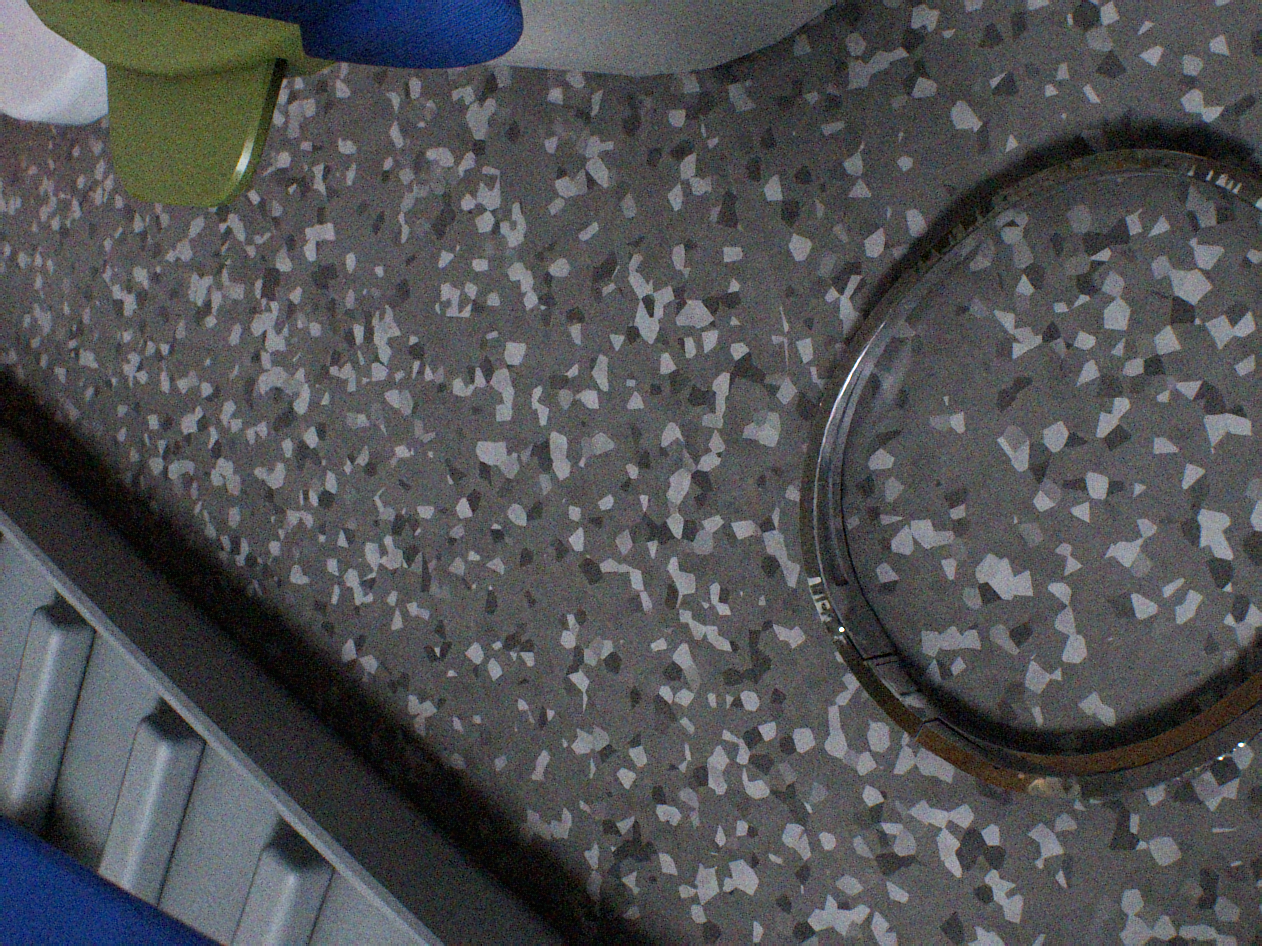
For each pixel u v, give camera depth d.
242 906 0.247
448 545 0.222
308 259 0.237
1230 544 0.157
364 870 0.206
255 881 0.231
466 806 0.222
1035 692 0.170
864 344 0.176
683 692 0.199
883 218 0.179
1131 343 0.162
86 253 0.272
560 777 0.211
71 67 0.256
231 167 0.149
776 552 0.190
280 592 0.244
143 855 0.251
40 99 0.262
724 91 0.192
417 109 0.223
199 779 0.252
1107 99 0.163
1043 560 0.169
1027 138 0.168
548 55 0.173
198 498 0.255
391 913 0.202
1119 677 0.164
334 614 0.237
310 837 0.210
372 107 0.228
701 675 0.197
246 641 0.249
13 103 0.267
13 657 0.284
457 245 0.219
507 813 0.217
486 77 0.215
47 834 0.280
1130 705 0.164
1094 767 0.163
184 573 0.258
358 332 0.231
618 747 0.205
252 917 0.232
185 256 0.255
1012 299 0.170
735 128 0.191
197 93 0.151
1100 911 0.166
